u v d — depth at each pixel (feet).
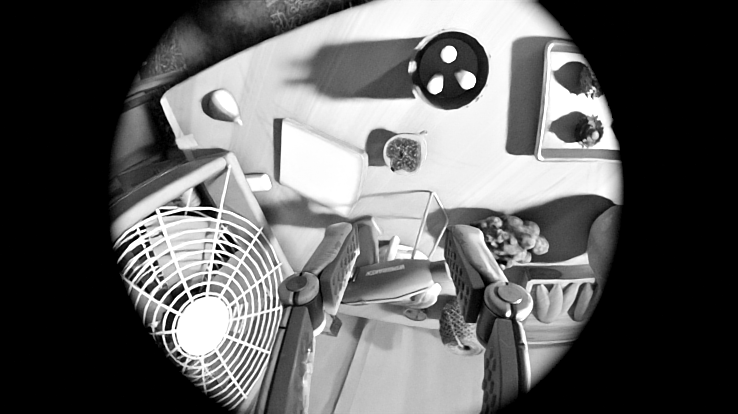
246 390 1.157
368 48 0.802
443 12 0.672
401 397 1.396
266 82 0.994
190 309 0.912
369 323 1.927
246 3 2.970
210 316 1.002
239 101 1.090
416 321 1.612
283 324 0.165
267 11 2.970
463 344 1.140
